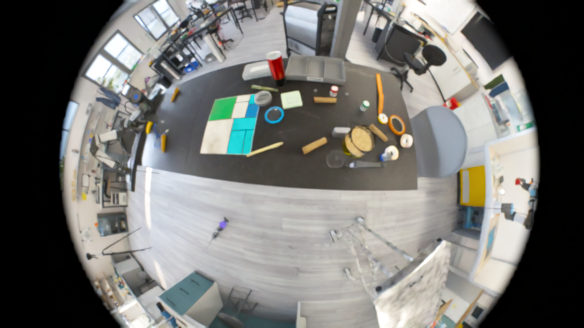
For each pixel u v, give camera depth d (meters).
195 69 1.537
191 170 0.427
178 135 0.460
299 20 0.732
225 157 0.427
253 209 1.113
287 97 0.446
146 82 1.404
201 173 0.422
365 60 1.372
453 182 1.030
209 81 0.505
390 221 1.036
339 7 0.441
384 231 1.023
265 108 0.451
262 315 0.874
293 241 1.055
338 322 0.813
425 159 0.577
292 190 1.129
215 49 1.189
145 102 0.280
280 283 0.976
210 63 1.518
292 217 1.091
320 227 1.067
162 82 1.305
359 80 0.462
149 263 0.948
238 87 0.479
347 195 1.102
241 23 1.813
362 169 0.403
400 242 0.984
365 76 0.467
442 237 0.915
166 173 1.216
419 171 0.610
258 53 1.458
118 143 1.066
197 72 1.507
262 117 0.445
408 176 0.390
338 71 0.469
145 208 1.144
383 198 1.079
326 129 0.428
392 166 0.399
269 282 0.979
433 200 1.026
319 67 0.476
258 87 0.458
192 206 1.133
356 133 0.229
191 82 0.522
